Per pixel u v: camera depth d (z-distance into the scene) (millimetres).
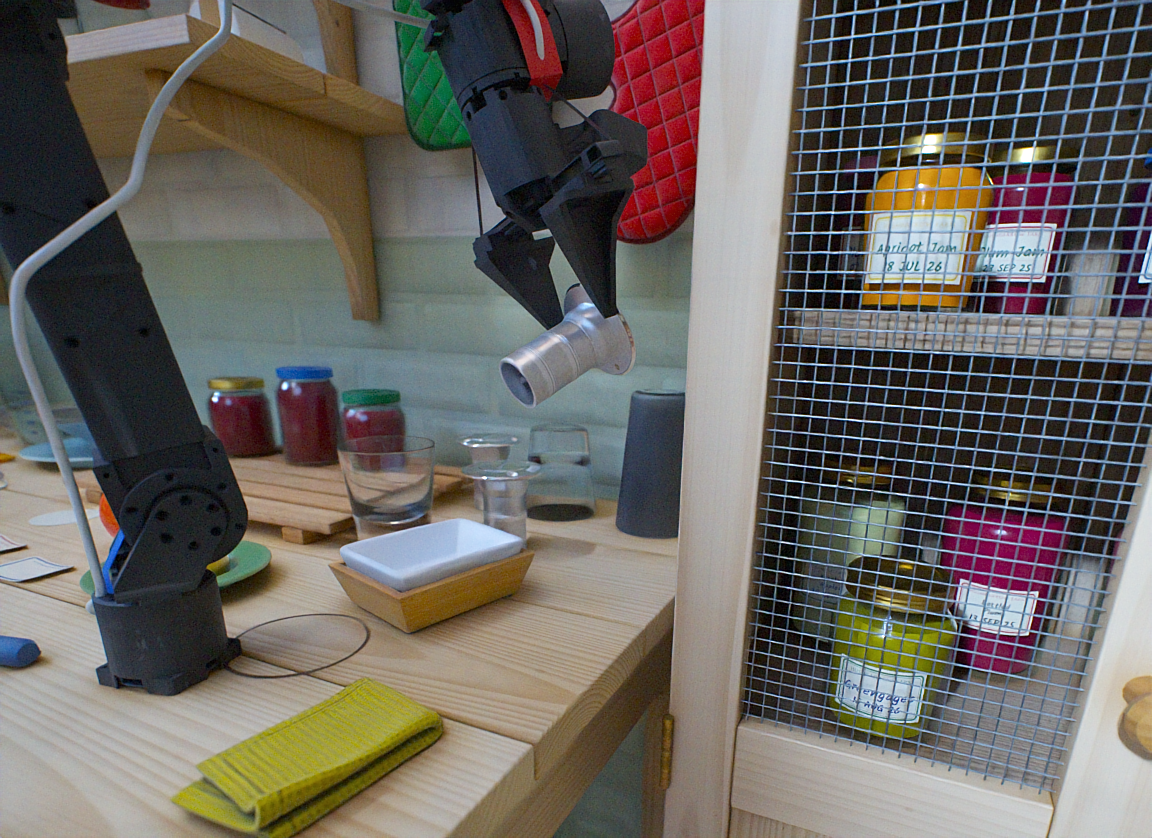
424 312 861
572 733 397
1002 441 628
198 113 637
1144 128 527
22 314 306
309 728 335
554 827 490
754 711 512
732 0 331
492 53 409
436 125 725
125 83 648
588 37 441
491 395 857
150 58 578
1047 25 532
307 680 406
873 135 599
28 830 286
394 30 768
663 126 625
